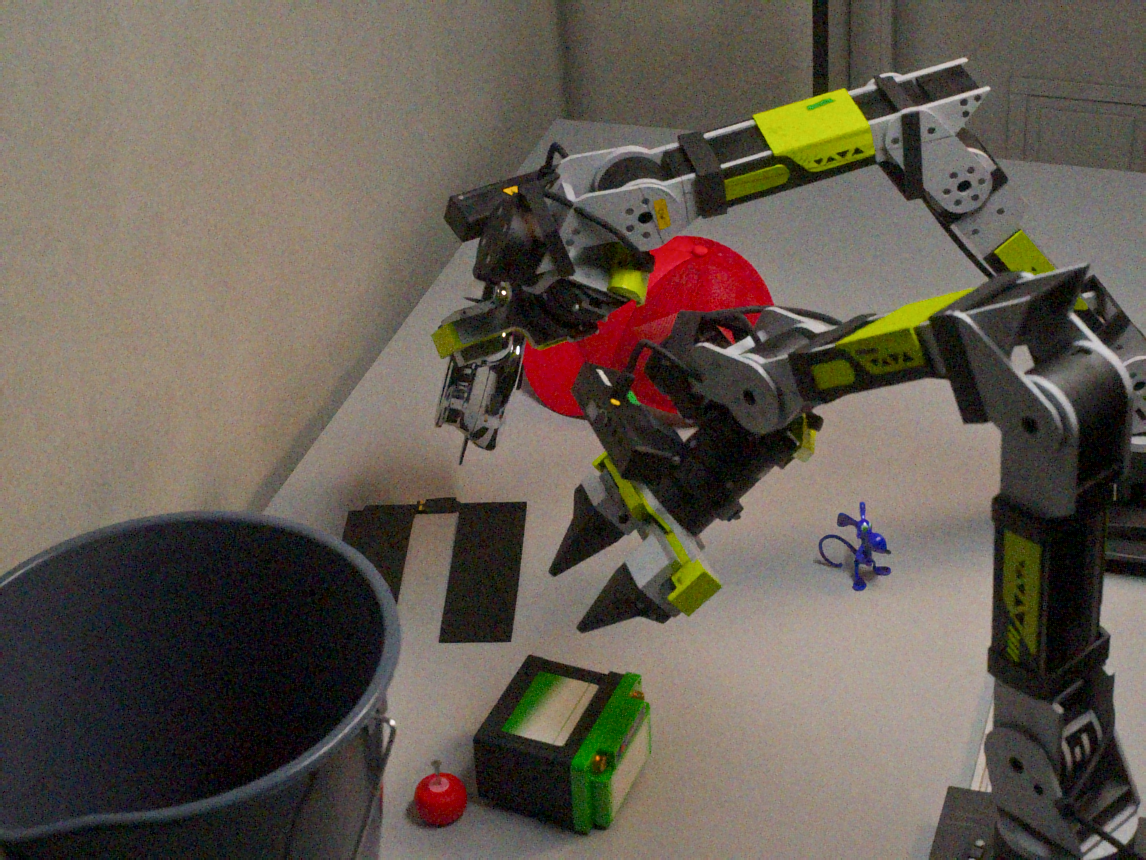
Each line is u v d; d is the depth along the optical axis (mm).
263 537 1440
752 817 1554
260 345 1995
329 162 2090
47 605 1425
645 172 1556
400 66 2230
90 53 1634
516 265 1562
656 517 1465
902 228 2295
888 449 1943
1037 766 1337
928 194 1588
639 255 1568
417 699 1689
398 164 2260
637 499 1473
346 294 2173
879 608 1750
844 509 1869
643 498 1473
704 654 1715
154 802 1527
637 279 1585
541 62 2660
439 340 1651
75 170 1637
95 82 1648
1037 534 1245
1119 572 1769
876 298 2173
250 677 1499
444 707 1679
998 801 1384
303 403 2106
